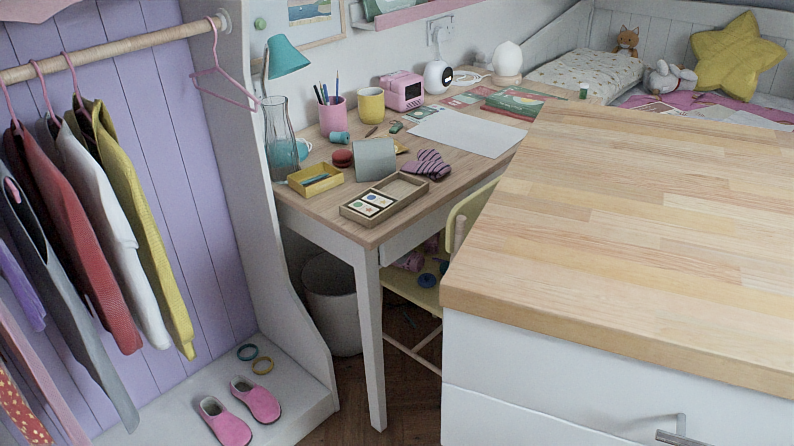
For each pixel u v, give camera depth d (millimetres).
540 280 633
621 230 711
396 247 1203
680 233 701
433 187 1278
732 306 582
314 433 1521
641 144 925
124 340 975
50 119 901
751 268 635
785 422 550
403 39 1773
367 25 1534
